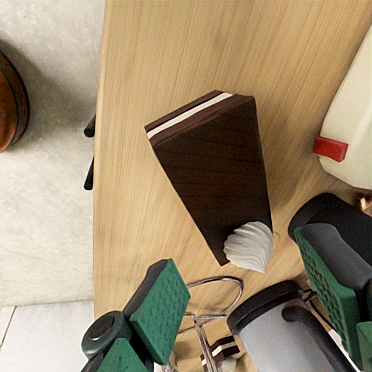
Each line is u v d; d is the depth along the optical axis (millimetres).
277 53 108
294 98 130
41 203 1007
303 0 96
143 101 101
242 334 321
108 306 201
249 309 312
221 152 86
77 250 1273
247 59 105
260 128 135
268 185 172
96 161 111
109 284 180
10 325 1268
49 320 1391
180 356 421
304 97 132
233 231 119
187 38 91
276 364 259
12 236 1055
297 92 128
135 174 124
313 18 103
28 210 1004
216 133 80
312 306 486
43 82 728
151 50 89
